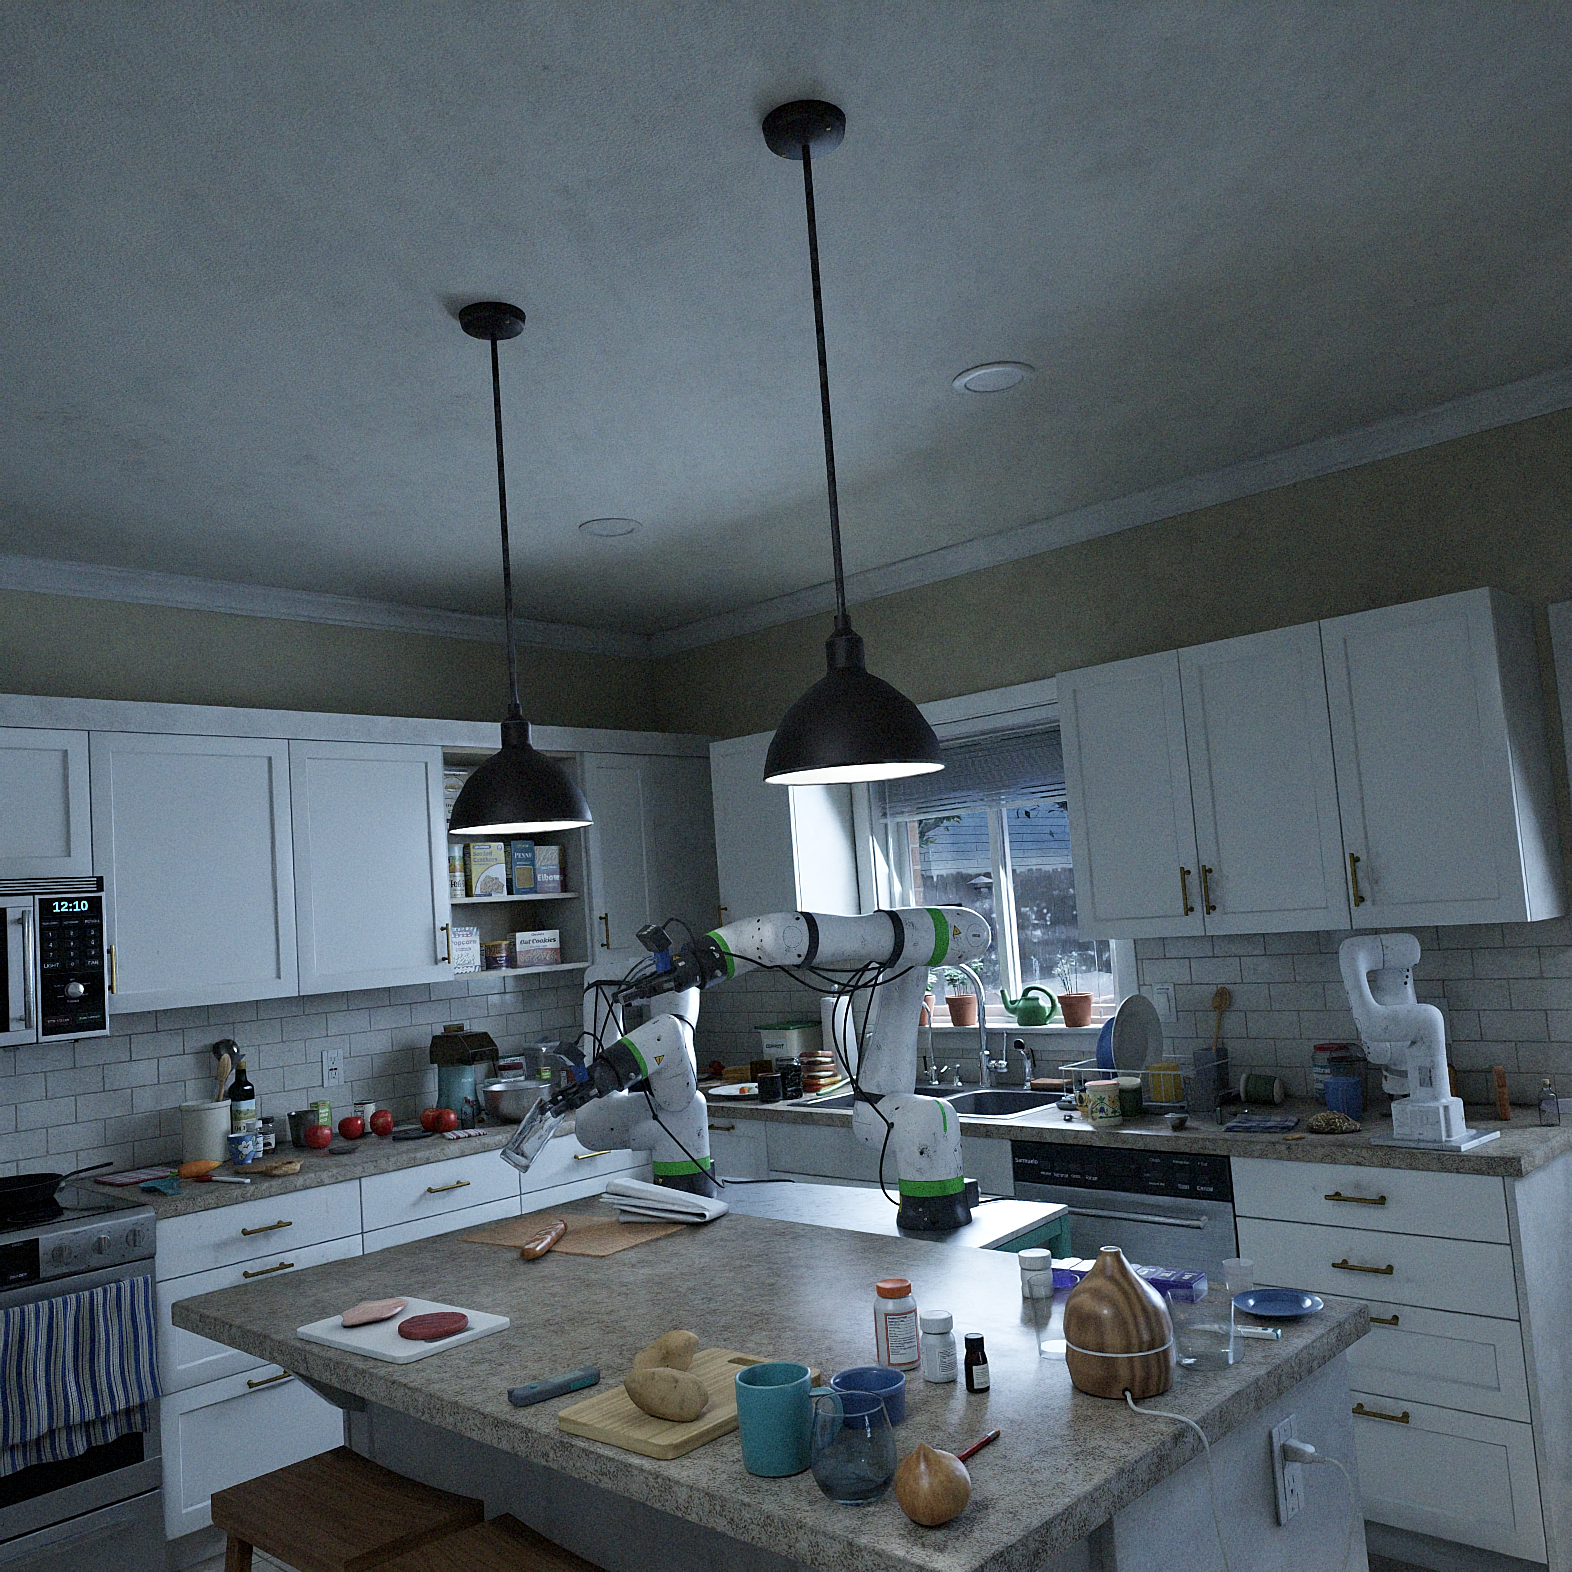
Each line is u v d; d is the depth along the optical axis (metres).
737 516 3.947
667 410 3.087
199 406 2.871
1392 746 3.229
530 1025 4.933
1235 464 3.770
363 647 4.626
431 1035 4.641
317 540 3.882
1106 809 3.755
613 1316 2.093
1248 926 3.462
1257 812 3.457
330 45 1.750
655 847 5.037
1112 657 4.106
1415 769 3.192
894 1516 1.340
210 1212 3.435
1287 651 3.408
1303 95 2.022
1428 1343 2.869
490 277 2.400
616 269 2.404
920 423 3.290
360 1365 1.942
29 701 3.500
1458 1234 2.823
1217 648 3.528
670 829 5.102
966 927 2.844
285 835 4.008
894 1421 1.566
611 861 4.889
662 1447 1.522
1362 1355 2.963
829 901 4.662
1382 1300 2.927
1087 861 3.786
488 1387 1.808
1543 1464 2.709
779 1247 2.448
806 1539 1.334
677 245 2.334
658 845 5.050
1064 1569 1.417
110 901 3.635
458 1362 1.923
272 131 1.924
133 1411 3.195
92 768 3.640
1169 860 3.623
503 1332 2.051
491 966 4.570
